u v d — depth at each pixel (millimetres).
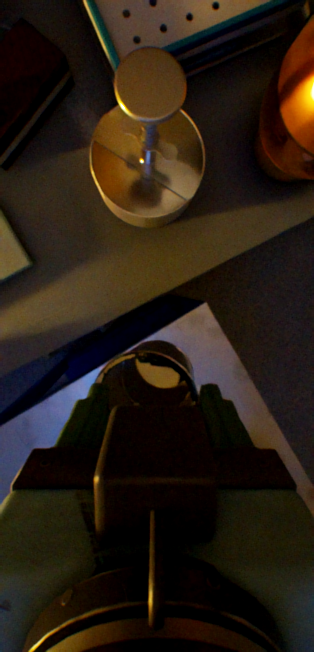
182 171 292
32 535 81
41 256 341
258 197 350
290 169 286
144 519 77
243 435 143
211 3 286
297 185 351
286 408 1327
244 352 1294
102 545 79
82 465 108
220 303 1270
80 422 150
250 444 136
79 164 335
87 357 1106
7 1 317
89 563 74
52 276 344
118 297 350
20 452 508
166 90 186
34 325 347
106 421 190
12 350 348
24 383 1251
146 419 98
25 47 284
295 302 1288
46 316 347
